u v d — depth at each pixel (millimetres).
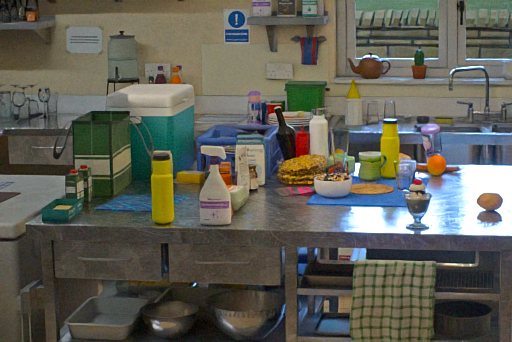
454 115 6964
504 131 6761
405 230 4174
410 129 6620
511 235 4075
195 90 7207
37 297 4452
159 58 7210
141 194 4862
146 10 7174
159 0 7150
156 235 4287
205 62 7164
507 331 4173
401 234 4137
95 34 7250
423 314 4144
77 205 4511
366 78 7035
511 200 4638
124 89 5335
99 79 7296
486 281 4258
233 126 5502
